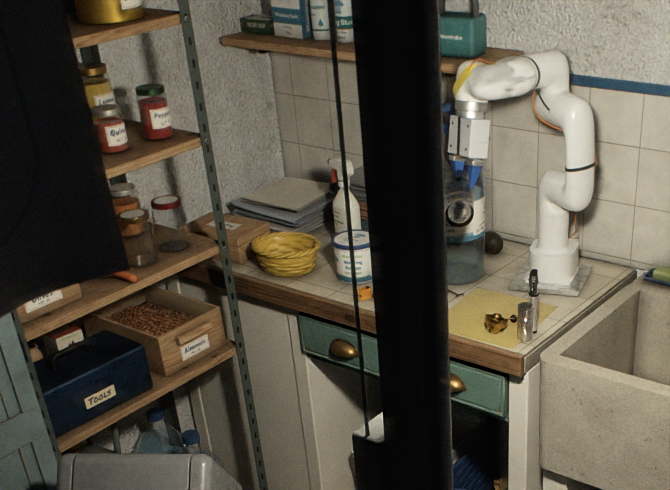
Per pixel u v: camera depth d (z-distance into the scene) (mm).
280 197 3074
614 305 2528
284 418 3047
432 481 1182
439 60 914
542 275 2613
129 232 2718
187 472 2100
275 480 3244
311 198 3054
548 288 2595
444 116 2845
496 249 2802
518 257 2815
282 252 2863
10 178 472
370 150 972
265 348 2933
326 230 3055
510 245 2892
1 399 2161
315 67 3037
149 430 3226
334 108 3072
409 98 921
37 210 487
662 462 2243
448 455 1162
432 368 1102
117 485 2110
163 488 2101
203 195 3104
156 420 3049
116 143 2380
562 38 2531
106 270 522
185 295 3040
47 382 2428
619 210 2659
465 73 2230
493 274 2723
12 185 474
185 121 2958
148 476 2106
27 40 452
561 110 2321
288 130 3232
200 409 3293
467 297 2602
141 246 2669
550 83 2340
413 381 1096
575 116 2305
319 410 2964
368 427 1175
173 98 2896
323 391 2951
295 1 2793
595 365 2269
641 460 2276
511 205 2858
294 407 2990
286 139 3257
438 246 1012
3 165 467
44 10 450
